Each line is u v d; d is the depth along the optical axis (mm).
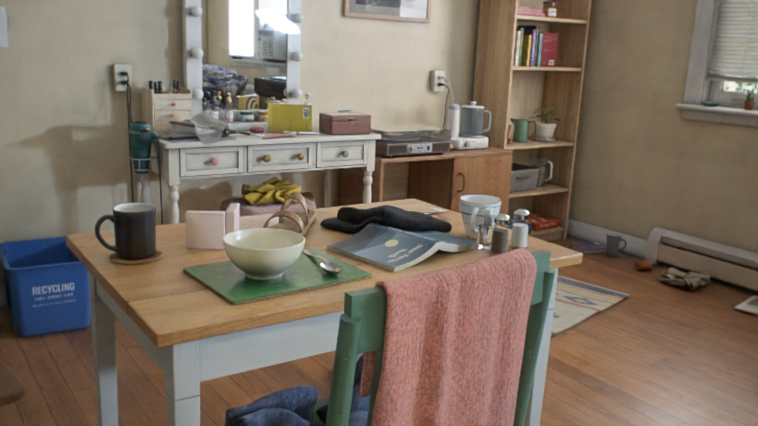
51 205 3127
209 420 2258
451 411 979
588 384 2616
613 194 4424
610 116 4388
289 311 1189
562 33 4471
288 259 1285
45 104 3029
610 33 4333
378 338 891
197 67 3272
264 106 3508
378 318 884
